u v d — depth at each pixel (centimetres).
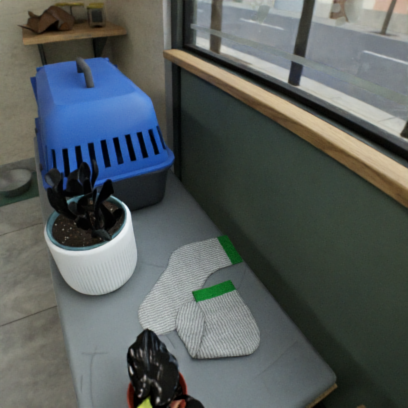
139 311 54.2
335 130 44.9
